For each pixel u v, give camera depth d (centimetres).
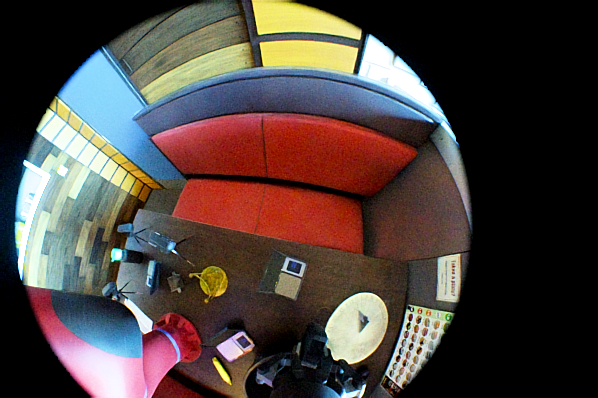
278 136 41.9
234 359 28.6
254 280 36.9
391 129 20.9
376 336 20.5
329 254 34.2
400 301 21.8
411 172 25.2
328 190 69.9
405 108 12.4
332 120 29.9
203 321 35.4
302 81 22.1
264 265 37.7
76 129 47.2
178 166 77.8
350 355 21.1
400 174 31.7
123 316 11.3
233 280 38.2
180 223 49.5
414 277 20.9
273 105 32.8
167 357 21.4
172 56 22.1
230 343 30.7
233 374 27.1
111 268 122.9
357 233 57.4
